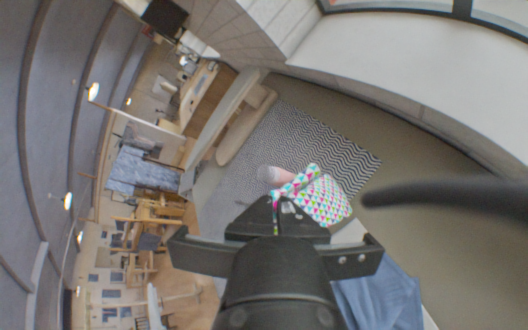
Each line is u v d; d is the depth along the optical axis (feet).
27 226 2.611
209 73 4.971
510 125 0.225
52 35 2.070
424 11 0.532
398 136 0.805
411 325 0.389
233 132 2.091
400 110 0.793
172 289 7.706
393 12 0.709
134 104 20.967
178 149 13.736
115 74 10.712
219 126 1.679
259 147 1.689
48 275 3.715
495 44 0.249
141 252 17.796
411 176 0.696
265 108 1.777
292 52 1.343
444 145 0.600
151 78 20.388
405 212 0.663
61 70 3.515
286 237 0.242
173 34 1.755
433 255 0.487
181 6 1.517
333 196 0.783
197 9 1.382
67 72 4.015
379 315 0.500
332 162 1.073
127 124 9.446
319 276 0.173
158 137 12.243
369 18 0.842
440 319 0.314
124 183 6.437
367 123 0.974
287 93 1.671
